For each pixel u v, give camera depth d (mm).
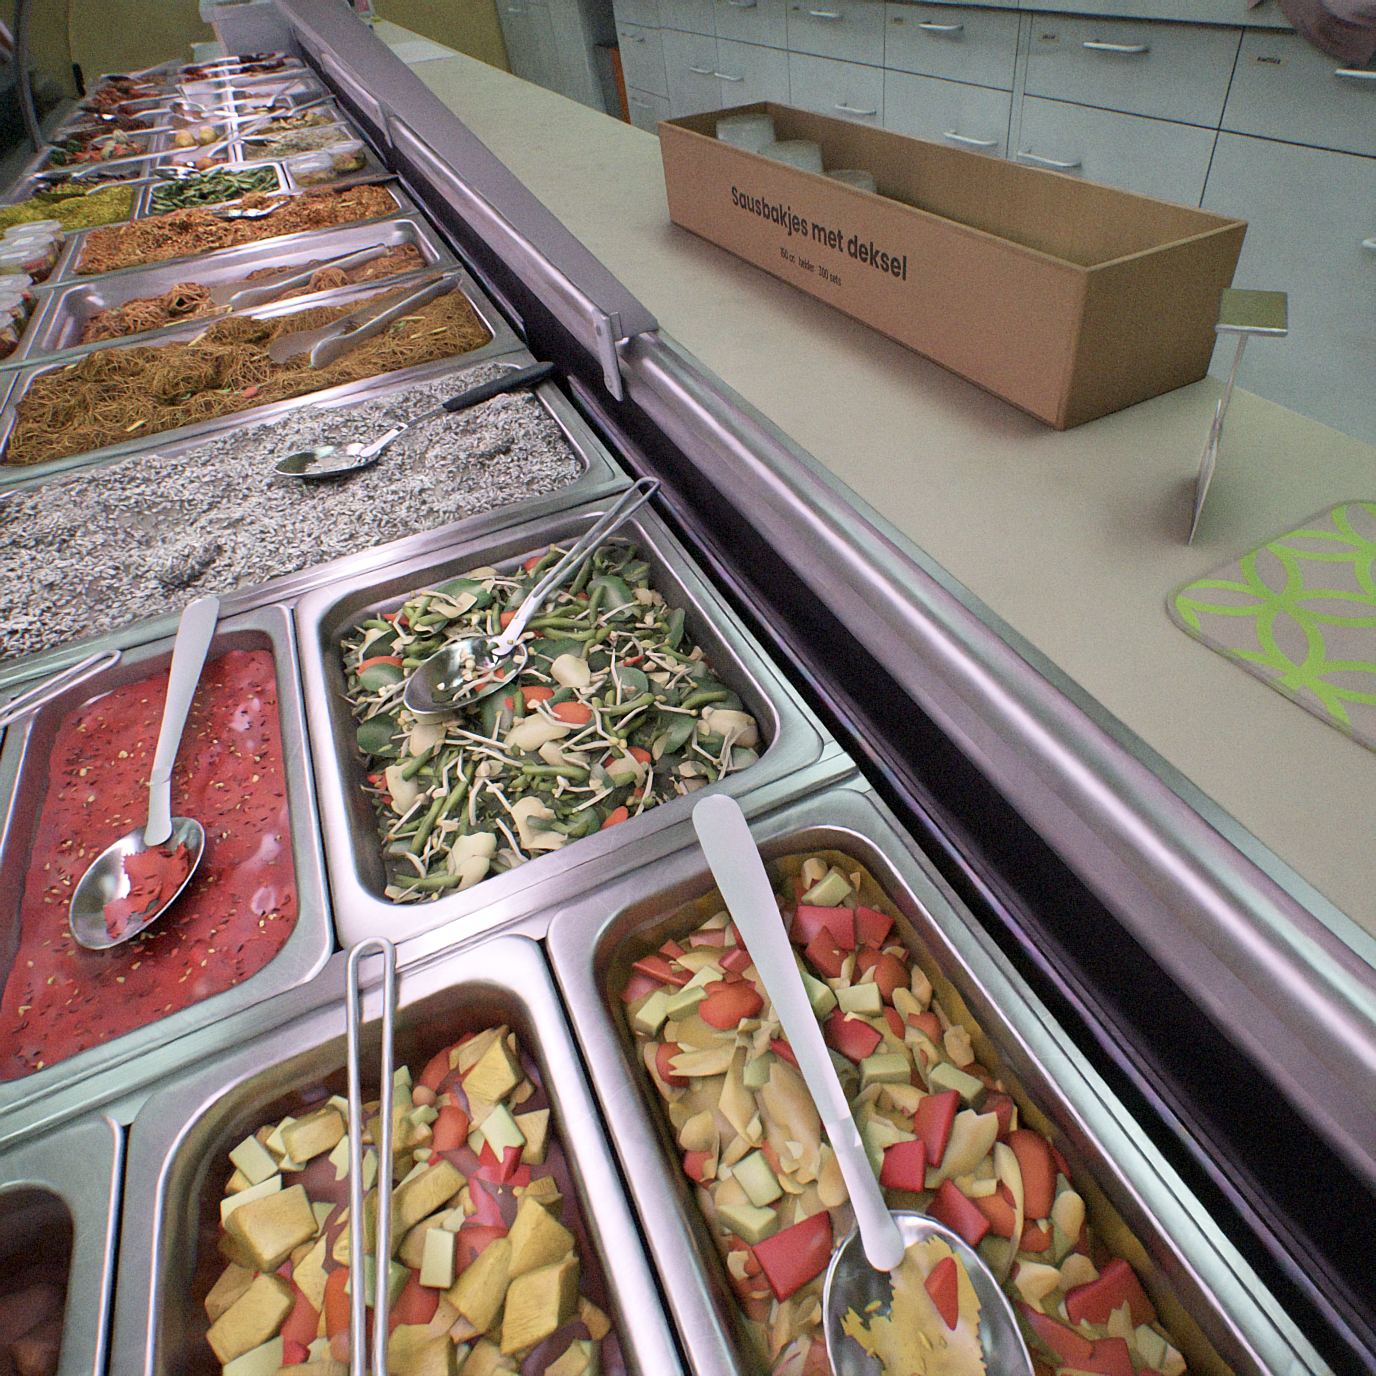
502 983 393
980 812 436
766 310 765
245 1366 303
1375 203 1374
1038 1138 346
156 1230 329
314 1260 331
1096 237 638
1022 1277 309
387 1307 297
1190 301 551
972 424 582
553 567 655
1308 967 287
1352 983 289
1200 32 1530
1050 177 655
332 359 962
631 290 833
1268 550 452
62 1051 406
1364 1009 275
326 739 521
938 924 397
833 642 536
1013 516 498
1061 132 1879
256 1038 385
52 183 1932
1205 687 387
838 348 692
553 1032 374
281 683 563
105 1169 347
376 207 1479
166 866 478
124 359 976
